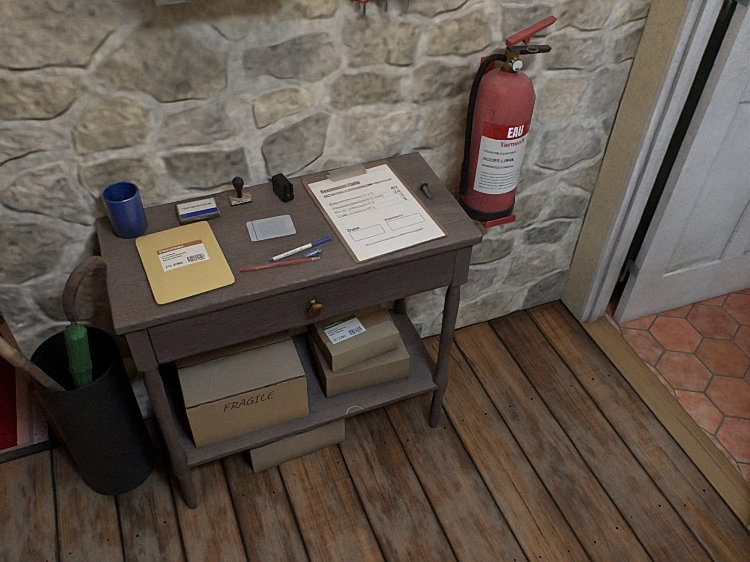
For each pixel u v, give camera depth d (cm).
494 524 186.1
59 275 161.2
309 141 162.1
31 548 177.9
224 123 151.2
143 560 176.4
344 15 144.9
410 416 210.5
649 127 185.4
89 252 159.6
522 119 160.1
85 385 157.6
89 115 138.5
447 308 170.3
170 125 146.5
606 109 193.8
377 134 168.8
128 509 186.3
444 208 159.3
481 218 179.6
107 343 172.3
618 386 220.9
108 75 134.7
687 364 228.3
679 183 197.8
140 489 190.6
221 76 144.0
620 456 202.4
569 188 210.3
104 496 188.8
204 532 182.2
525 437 206.2
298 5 139.4
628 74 189.0
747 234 229.3
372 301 155.4
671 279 231.8
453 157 183.4
